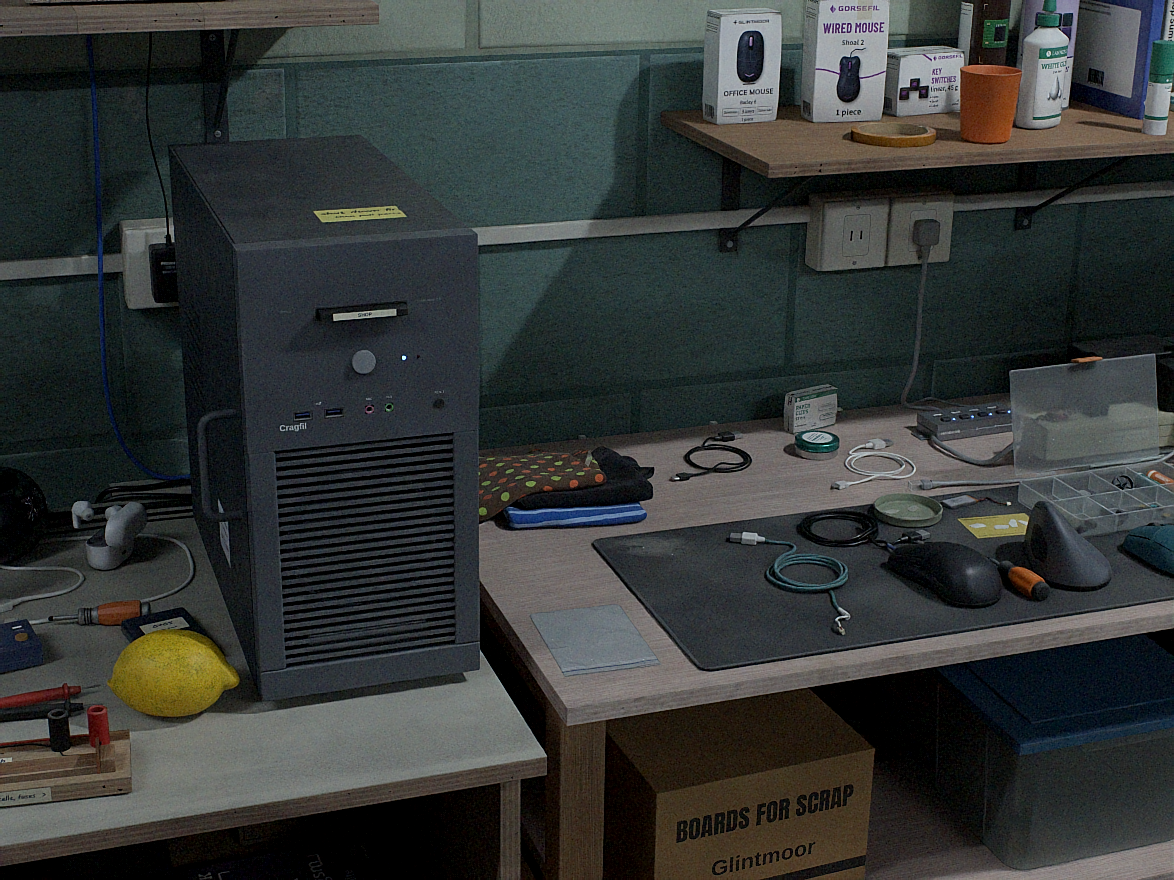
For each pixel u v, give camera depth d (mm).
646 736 1825
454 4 1933
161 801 1385
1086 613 1716
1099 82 2109
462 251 1430
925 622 1687
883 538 1868
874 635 1660
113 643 1630
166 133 1880
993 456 2103
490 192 2019
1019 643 1671
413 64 1943
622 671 1594
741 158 1853
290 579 1482
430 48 1941
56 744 1417
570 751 1638
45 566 1773
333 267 1399
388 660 1533
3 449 1938
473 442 1490
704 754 1793
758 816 1780
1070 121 2031
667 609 1705
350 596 1526
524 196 2034
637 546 1841
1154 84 1947
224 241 1426
